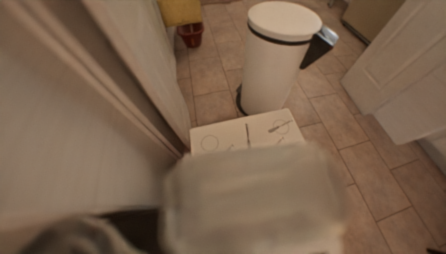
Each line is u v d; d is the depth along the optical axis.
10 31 0.195
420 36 0.710
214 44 1.648
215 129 0.715
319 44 0.585
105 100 0.404
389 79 0.915
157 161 0.691
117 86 0.383
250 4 2.203
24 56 0.211
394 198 0.858
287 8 0.638
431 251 0.689
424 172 0.931
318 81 1.362
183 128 0.747
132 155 0.492
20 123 0.194
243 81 0.964
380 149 1.024
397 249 0.726
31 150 0.202
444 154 0.852
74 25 0.258
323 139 1.072
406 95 0.913
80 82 0.323
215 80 1.364
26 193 0.185
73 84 0.302
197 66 1.463
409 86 0.863
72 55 0.283
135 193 0.457
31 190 0.191
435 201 0.836
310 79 1.373
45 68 0.244
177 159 1.002
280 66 0.685
